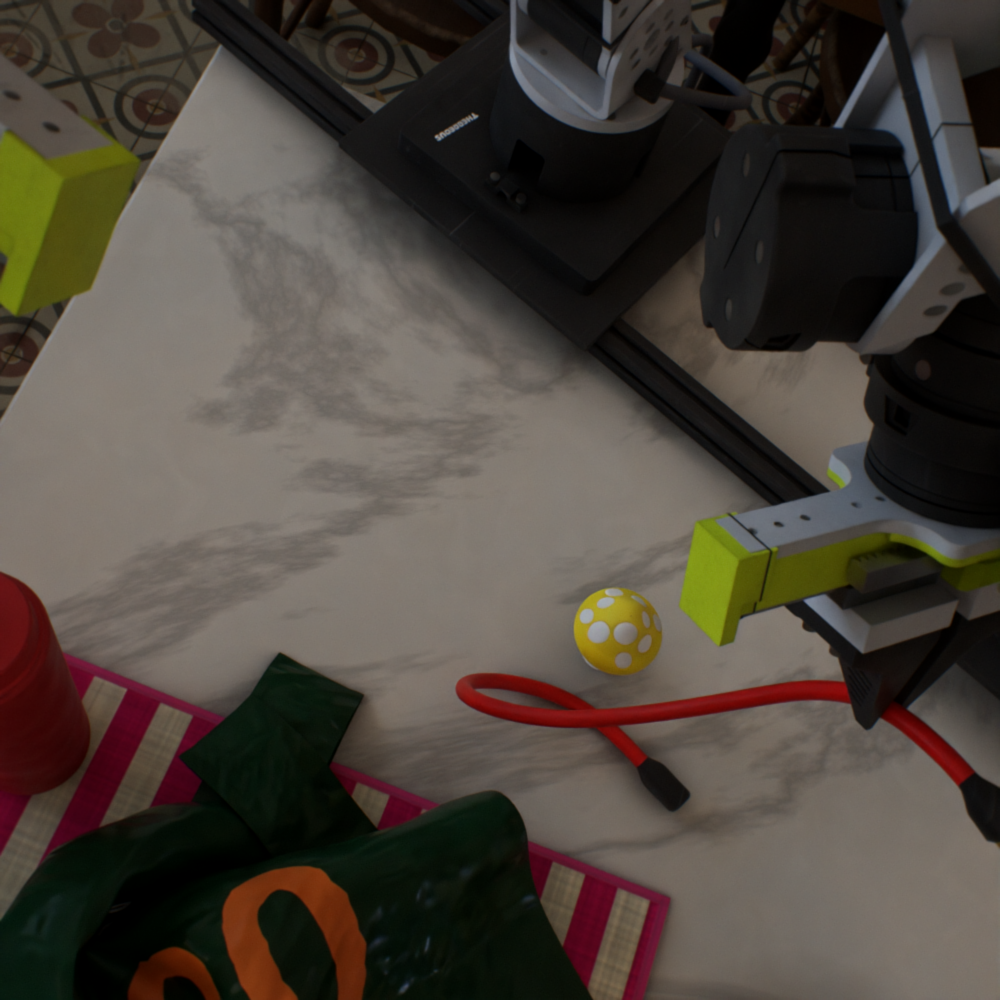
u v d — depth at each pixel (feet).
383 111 2.470
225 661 2.079
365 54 5.795
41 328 4.970
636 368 2.367
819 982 2.045
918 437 1.256
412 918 1.826
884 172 1.125
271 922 1.749
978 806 1.421
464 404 2.346
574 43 2.059
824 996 2.038
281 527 2.188
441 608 2.181
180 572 2.125
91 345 2.259
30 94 0.804
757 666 2.244
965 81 4.263
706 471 2.382
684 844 2.095
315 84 2.505
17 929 1.713
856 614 1.340
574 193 2.376
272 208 2.441
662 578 2.278
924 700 2.275
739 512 2.360
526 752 2.108
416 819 1.892
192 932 1.752
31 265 0.793
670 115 2.531
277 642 2.107
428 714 2.104
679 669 2.215
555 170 2.328
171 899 1.788
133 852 1.755
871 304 1.142
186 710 2.026
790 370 2.506
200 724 2.021
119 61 5.537
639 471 2.356
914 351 1.256
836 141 1.097
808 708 2.229
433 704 2.112
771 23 4.299
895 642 1.361
